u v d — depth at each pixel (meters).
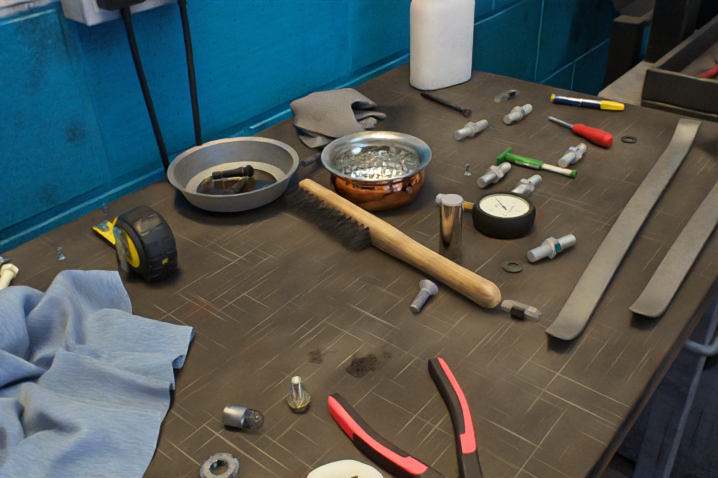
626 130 0.940
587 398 0.539
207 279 0.688
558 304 0.636
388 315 0.631
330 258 0.711
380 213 0.782
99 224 0.766
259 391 0.558
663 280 0.645
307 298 0.657
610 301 0.637
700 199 0.782
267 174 0.847
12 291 0.570
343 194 0.778
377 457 0.488
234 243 0.741
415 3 1.027
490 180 0.816
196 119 0.838
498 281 0.668
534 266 0.686
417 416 0.530
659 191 0.772
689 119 0.913
